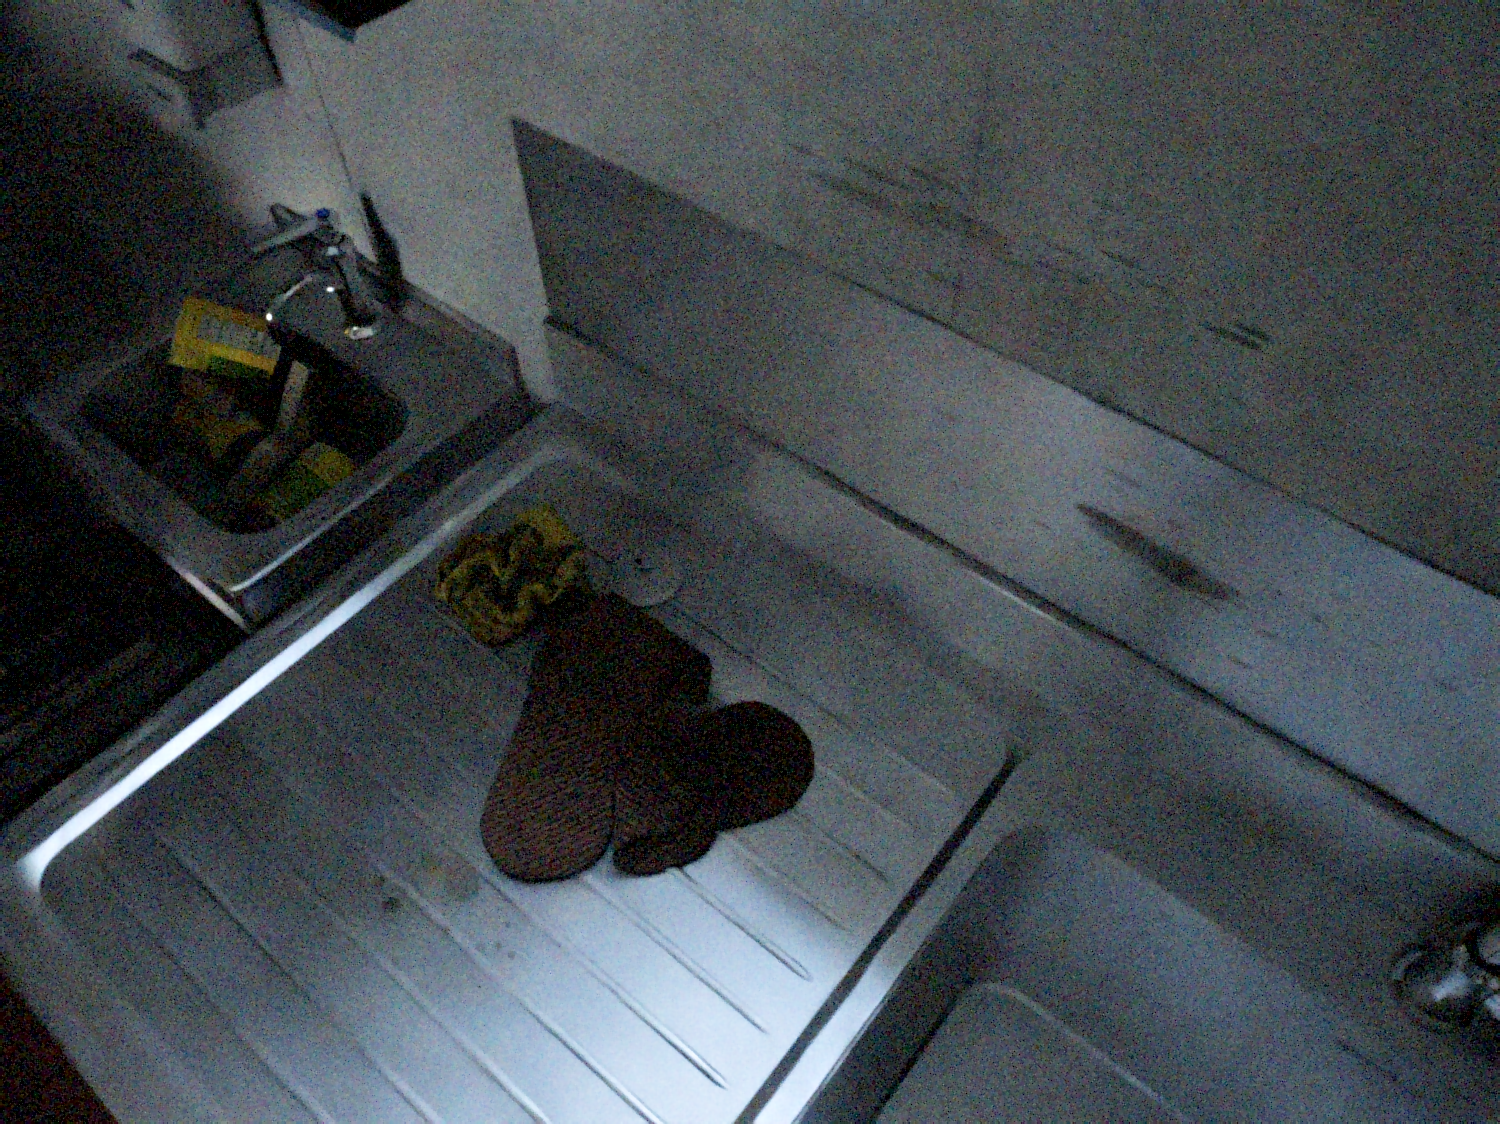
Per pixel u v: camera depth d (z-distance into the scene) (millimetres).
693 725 897
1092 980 963
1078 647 841
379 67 991
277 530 1073
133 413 1255
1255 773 801
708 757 884
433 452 1139
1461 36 455
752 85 720
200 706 924
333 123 1109
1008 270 680
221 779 891
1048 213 636
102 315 2054
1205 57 525
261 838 857
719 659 951
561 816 857
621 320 988
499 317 1140
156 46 1034
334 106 1086
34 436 1206
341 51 1015
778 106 717
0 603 1747
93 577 1775
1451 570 613
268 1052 763
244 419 1242
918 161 672
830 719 914
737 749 890
